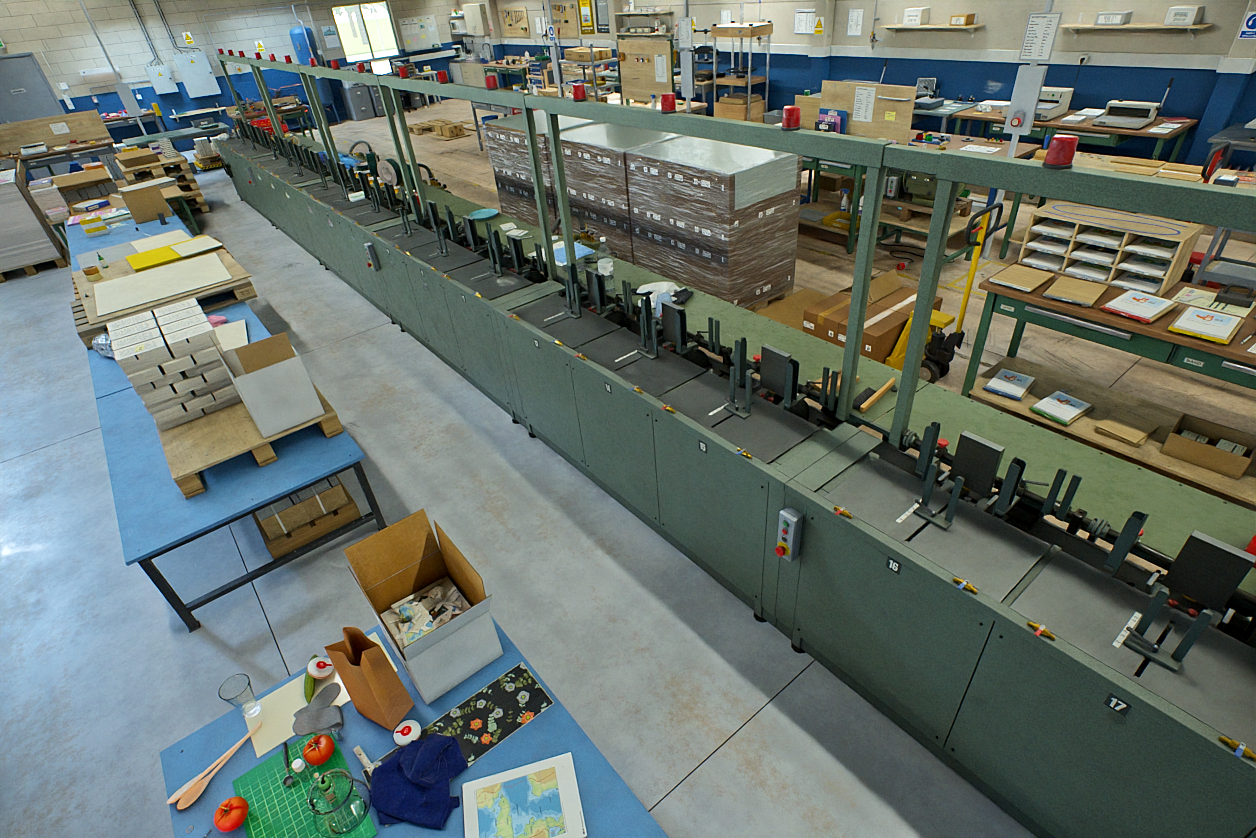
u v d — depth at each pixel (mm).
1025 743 1979
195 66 13497
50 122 10379
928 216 5850
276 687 2240
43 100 12452
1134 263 3350
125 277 5411
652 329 3105
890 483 2315
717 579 3112
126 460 3464
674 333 3241
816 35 9019
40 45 12125
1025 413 3730
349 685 2030
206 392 3481
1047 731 1890
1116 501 2152
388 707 2048
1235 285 3133
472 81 16272
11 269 7780
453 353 4819
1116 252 3460
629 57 8394
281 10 14155
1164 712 1570
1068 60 7018
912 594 2093
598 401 3278
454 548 2199
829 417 3223
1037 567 1967
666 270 5558
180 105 13758
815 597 2523
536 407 3971
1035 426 2510
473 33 15744
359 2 14997
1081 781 1870
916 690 2280
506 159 6920
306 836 1829
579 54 8649
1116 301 3204
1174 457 3315
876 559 2158
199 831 1867
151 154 9133
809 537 2394
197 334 3340
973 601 1894
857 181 5931
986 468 2163
